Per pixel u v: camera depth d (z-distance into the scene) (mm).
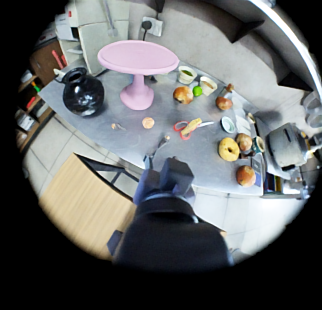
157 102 396
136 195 63
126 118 315
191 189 74
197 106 462
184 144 331
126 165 923
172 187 60
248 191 292
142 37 465
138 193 62
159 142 308
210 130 405
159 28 380
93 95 213
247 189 296
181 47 468
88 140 897
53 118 800
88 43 223
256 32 256
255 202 1030
